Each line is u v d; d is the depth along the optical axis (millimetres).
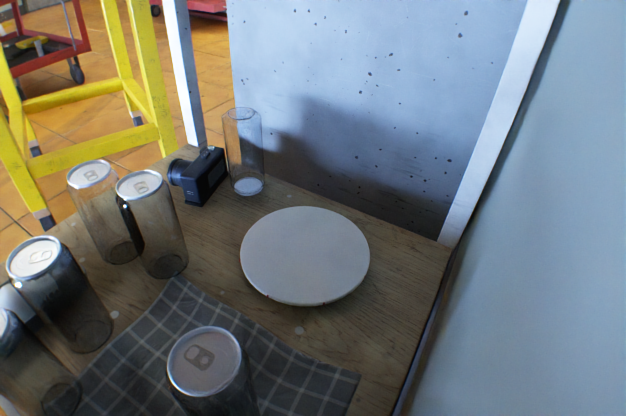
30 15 2854
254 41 642
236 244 552
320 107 655
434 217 668
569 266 125
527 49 366
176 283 487
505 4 418
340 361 417
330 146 695
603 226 108
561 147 202
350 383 397
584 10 258
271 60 648
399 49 522
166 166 702
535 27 349
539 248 173
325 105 647
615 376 69
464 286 399
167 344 416
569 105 217
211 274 504
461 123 540
